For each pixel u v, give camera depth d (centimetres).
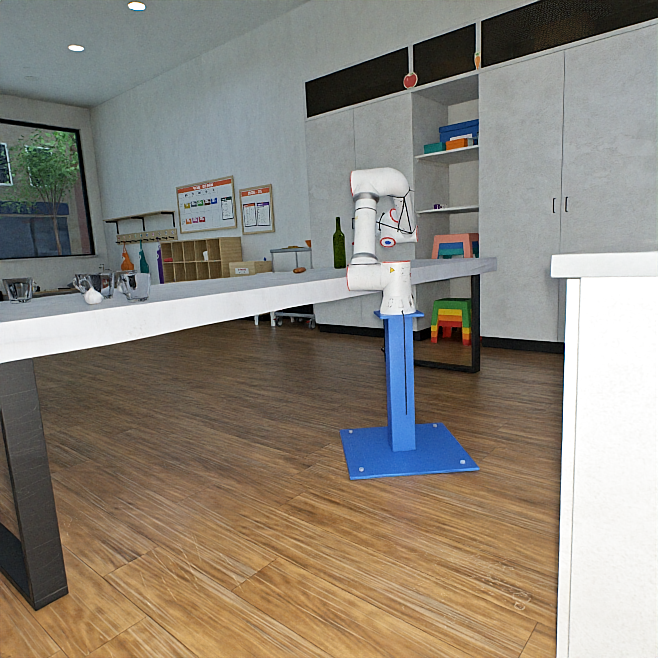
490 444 217.2
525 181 364.8
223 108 659.9
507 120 366.0
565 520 83.3
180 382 351.7
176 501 182.1
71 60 668.2
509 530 152.8
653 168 313.8
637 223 324.1
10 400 120.0
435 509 167.1
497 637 112.2
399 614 120.7
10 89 766.3
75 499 187.9
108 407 301.9
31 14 538.7
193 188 727.5
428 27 461.5
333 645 112.5
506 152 370.2
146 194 812.7
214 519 168.4
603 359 75.4
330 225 489.7
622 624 79.9
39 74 711.7
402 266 198.3
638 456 74.4
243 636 116.5
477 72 374.4
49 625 123.5
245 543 153.6
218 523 165.8
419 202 433.4
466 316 418.6
